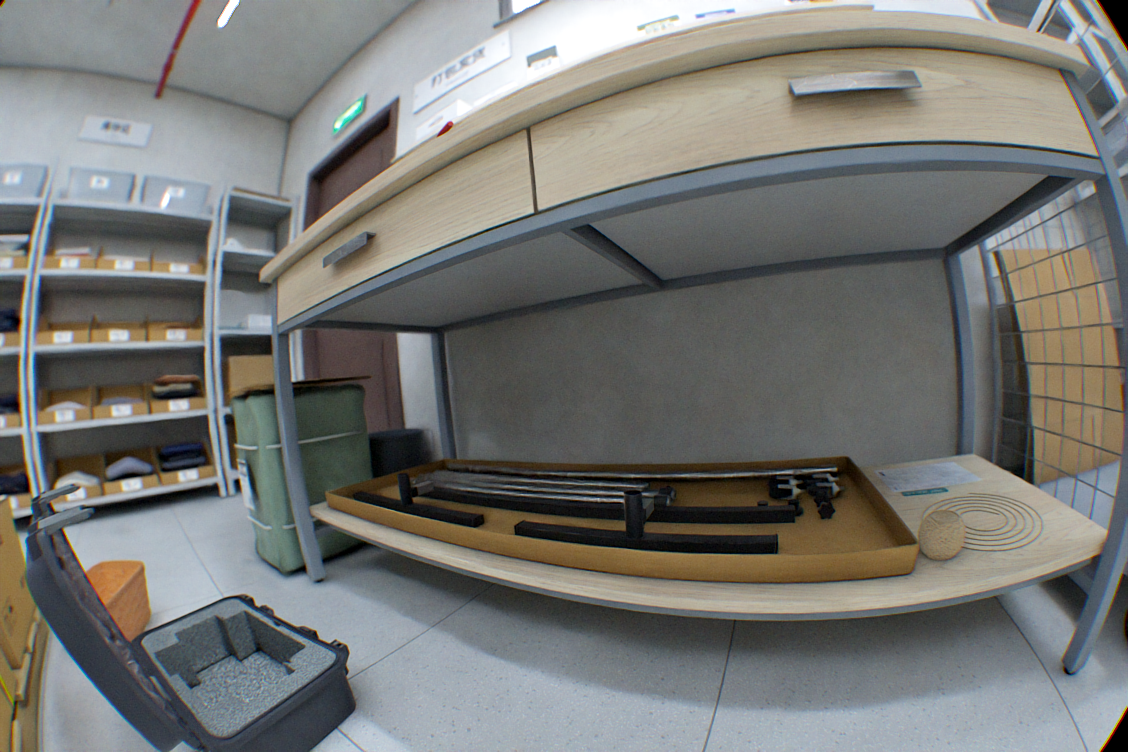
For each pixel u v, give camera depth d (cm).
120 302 141.0
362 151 194.5
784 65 29.6
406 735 40.3
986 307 60.0
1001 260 48.1
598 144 41.9
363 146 194.2
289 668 40.8
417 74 160.5
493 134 47.9
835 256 77.7
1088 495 22.6
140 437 151.8
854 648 43.1
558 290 101.9
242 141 209.6
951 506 41.9
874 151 26.6
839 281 83.9
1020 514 28.5
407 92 164.1
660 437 112.0
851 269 81.8
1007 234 52.5
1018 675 15.2
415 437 143.3
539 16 123.0
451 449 144.0
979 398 62.7
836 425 86.4
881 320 78.5
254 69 171.3
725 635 59.1
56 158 63.7
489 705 48.6
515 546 61.2
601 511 75.3
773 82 30.7
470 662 60.3
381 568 101.4
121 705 12.3
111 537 87.7
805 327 89.8
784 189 43.5
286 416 88.7
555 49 103.3
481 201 50.9
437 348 143.0
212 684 38.9
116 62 84.8
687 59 33.3
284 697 33.7
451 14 148.8
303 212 220.0
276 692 34.3
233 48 142.4
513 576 56.6
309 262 77.1
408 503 87.6
